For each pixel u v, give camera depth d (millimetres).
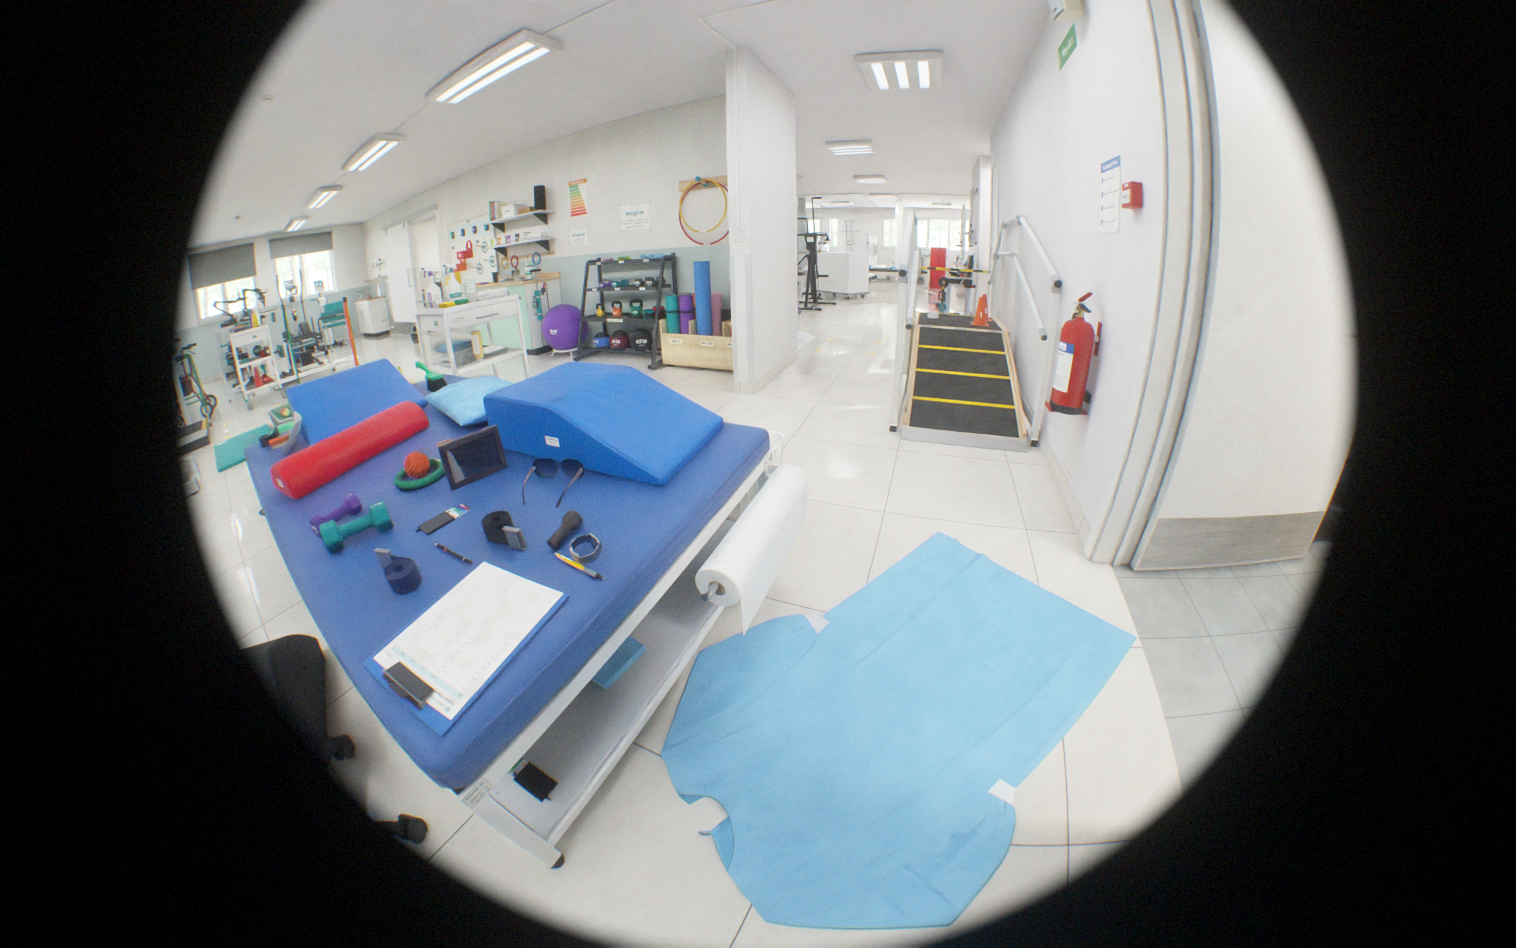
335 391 1310
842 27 2151
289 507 728
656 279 3993
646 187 3938
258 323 2792
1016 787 581
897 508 1709
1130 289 1161
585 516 876
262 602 808
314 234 5620
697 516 928
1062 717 713
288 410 2204
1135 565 1122
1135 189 1026
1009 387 2525
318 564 577
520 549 750
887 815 581
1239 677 582
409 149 3328
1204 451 953
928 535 1518
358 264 6746
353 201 4702
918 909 371
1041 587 1167
